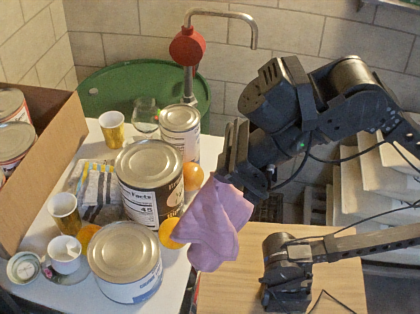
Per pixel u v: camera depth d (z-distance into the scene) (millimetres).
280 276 691
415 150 505
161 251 942
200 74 1708
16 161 918
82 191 1010
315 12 1530
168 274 898
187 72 1454
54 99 1142
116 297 816
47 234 965
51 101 1151
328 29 1569
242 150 512
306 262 677
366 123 437
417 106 1714
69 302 834
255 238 927
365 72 431
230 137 552
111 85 1677
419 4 1198
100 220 991
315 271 861
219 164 529
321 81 479
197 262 706
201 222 636
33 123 1244
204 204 612
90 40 1855
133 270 785
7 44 1391
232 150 523
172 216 960
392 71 1626
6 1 1311
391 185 1496
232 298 816
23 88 1141
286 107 439
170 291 866
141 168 897
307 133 466
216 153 1184
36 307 1043
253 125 557
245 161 496
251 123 555
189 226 646
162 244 921
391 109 436
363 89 416
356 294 815
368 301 1904
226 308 799
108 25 1776
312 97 427
